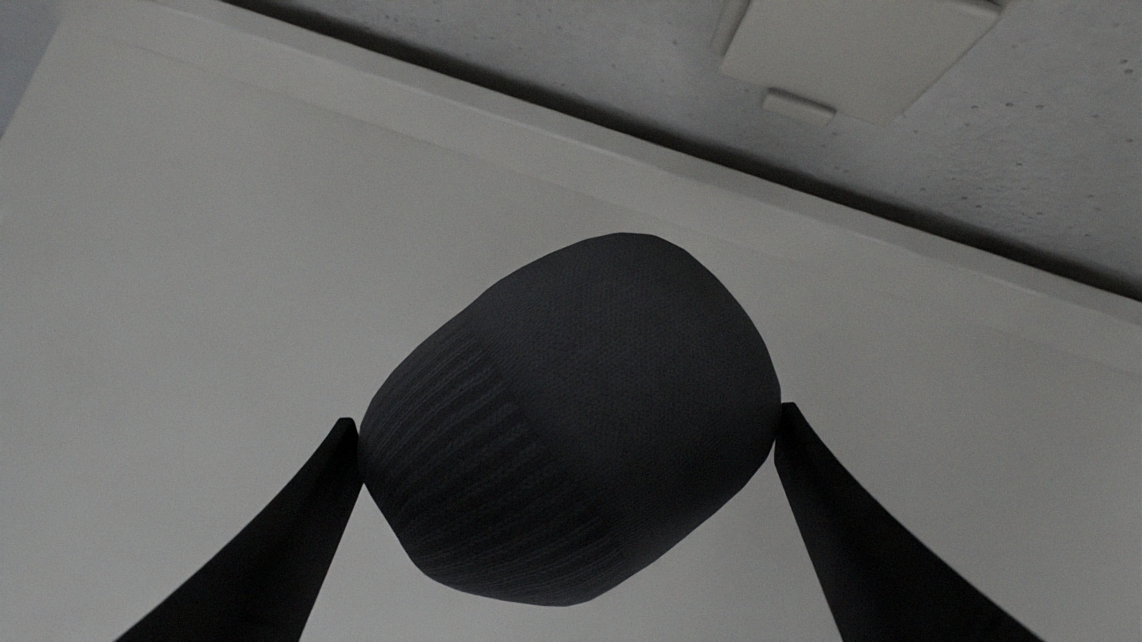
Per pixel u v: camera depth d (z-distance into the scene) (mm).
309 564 130
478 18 347
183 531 376
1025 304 376
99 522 375
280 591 118
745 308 414
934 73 212
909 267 377
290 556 123
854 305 418
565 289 137
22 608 365
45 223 402
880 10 195
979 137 313
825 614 385
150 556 373
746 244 416
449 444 133
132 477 380
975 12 186
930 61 208
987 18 187
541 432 129
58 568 370
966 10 186
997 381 414
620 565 138
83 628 365
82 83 418
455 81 366
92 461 380
